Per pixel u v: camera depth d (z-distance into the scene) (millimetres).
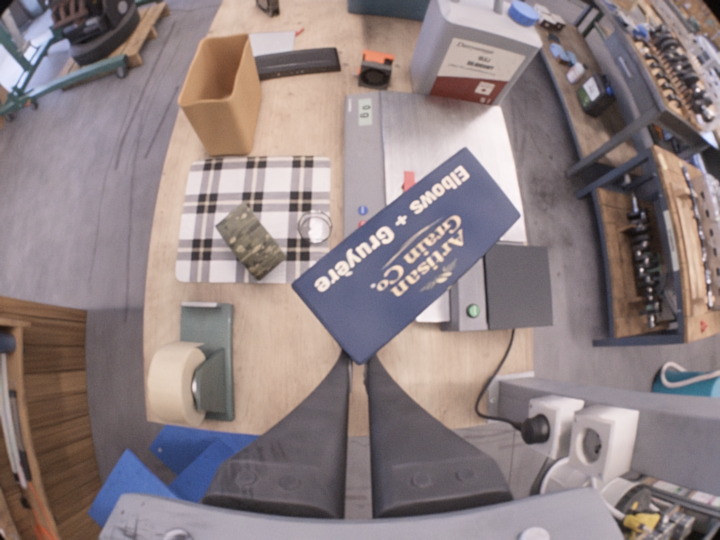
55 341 986
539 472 1317
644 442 199
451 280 138
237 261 525
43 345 901
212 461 1023
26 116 1377
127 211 1355
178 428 1205
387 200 521
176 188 538
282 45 616
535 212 1552
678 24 880
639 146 1799
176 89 1494
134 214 1356
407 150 541
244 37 432
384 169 540
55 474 773
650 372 1480
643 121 955
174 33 1576
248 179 550
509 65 471
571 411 302
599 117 1520
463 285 467
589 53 1669
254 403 491
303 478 64
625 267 1320
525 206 1551
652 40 896
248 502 57
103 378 1207
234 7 635
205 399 378
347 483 1249
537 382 461
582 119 1489
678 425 163
